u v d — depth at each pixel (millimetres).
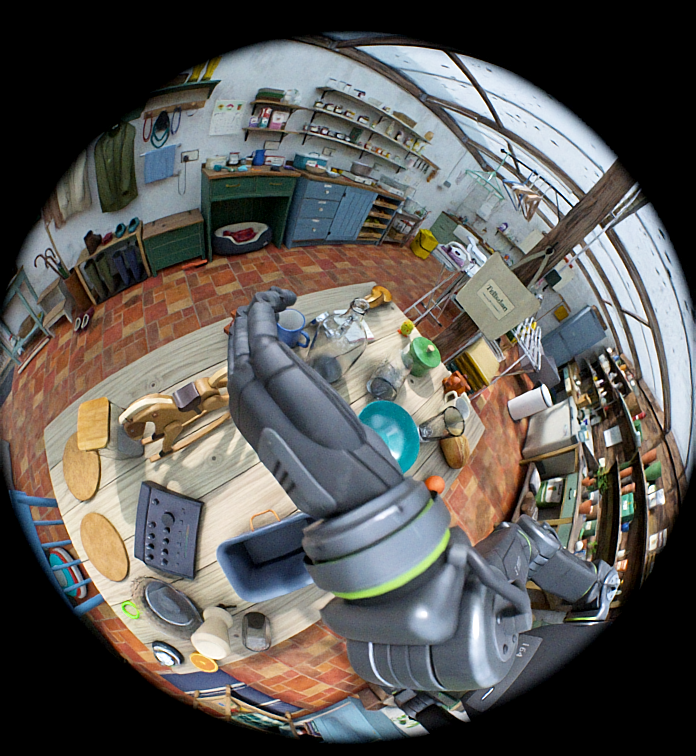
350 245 2479
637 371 940
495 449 1886
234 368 83
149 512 249
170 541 251
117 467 273
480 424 779
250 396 75
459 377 705
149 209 815
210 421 428
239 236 1679
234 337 93
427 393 723
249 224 1677
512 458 1964
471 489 1547
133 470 295
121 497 250
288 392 69
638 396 874
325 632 698
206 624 145
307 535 65
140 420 206
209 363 480
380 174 1916
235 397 82
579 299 2252
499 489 1683
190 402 285
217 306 1376
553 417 1960
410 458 519
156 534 238
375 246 2748
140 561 201
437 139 1398
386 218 2273
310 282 1846
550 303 2878
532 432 2157
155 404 228
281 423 73
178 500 301
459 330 971
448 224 3382
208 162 759
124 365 907
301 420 69
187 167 730
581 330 2249
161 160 468
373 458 70
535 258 512
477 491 1563
